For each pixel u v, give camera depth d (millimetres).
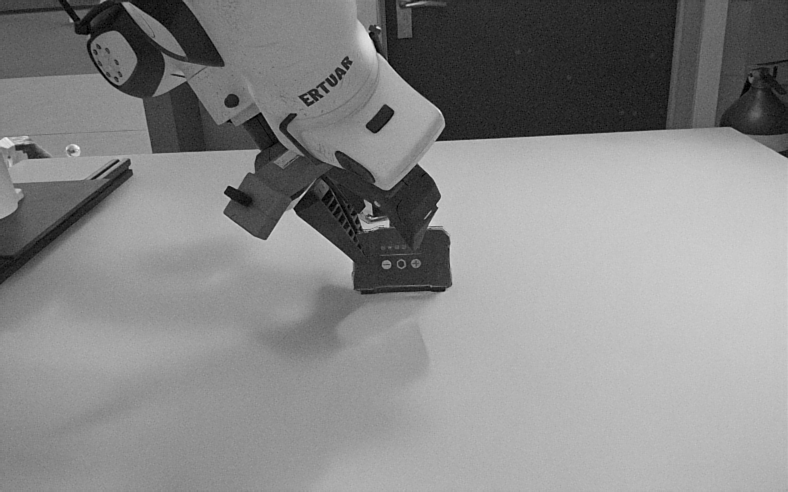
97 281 824
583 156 1202
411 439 528
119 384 619
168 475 506
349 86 463
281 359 642
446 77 2153
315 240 908
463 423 543
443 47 2120
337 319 707
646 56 2124
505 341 652
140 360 654
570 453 506
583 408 554
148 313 741
